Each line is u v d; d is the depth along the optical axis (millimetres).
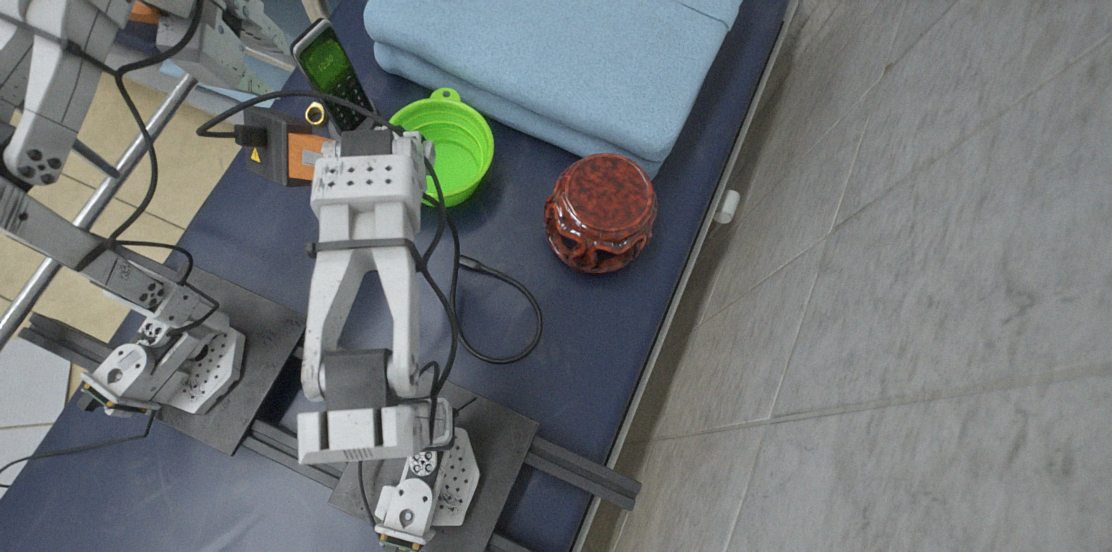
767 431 396
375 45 565
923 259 301
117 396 386
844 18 704
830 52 698
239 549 465
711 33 512
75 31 242
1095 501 163
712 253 863
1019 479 189
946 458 225
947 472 221
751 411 440
